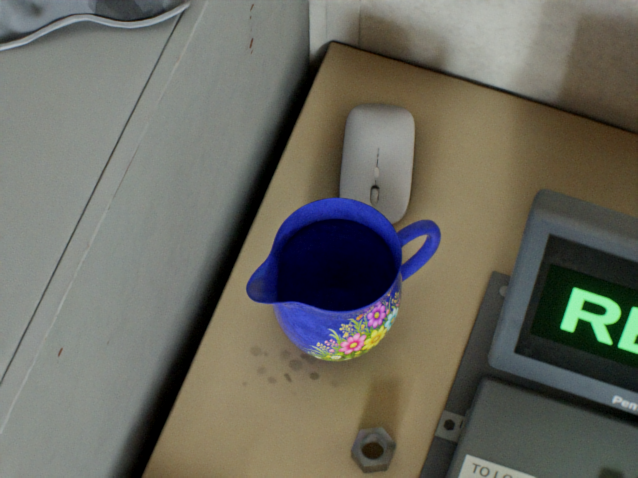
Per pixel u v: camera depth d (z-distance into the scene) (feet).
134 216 3.316
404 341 3.959
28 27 3.317
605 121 4.229
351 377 3.925
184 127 3.473
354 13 4.263
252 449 3.856
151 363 3.865
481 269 4.035
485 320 3.956
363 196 4.106
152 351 3.836
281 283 3.932
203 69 3.472
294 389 3.922
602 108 4.181
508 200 4.124
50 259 3.076
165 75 3.258
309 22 4.403
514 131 4.223
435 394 3.883
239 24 3.649
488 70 4.251
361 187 4.111
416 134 4.243
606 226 3.348
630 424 3.674
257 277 3.633
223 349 3.990
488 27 4.077
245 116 3.997
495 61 4.200
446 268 4.045
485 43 4.146
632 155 4.158
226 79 3.694
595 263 3.392
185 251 3.838
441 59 4.298
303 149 4.249
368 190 4.106
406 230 3.738
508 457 3.662
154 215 3.464
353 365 3.940
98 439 3.606
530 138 4.208
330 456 3.830
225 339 4.003
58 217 3.119
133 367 3.707
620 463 3.628
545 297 3.522
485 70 4.257
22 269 3.071
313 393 3.913
